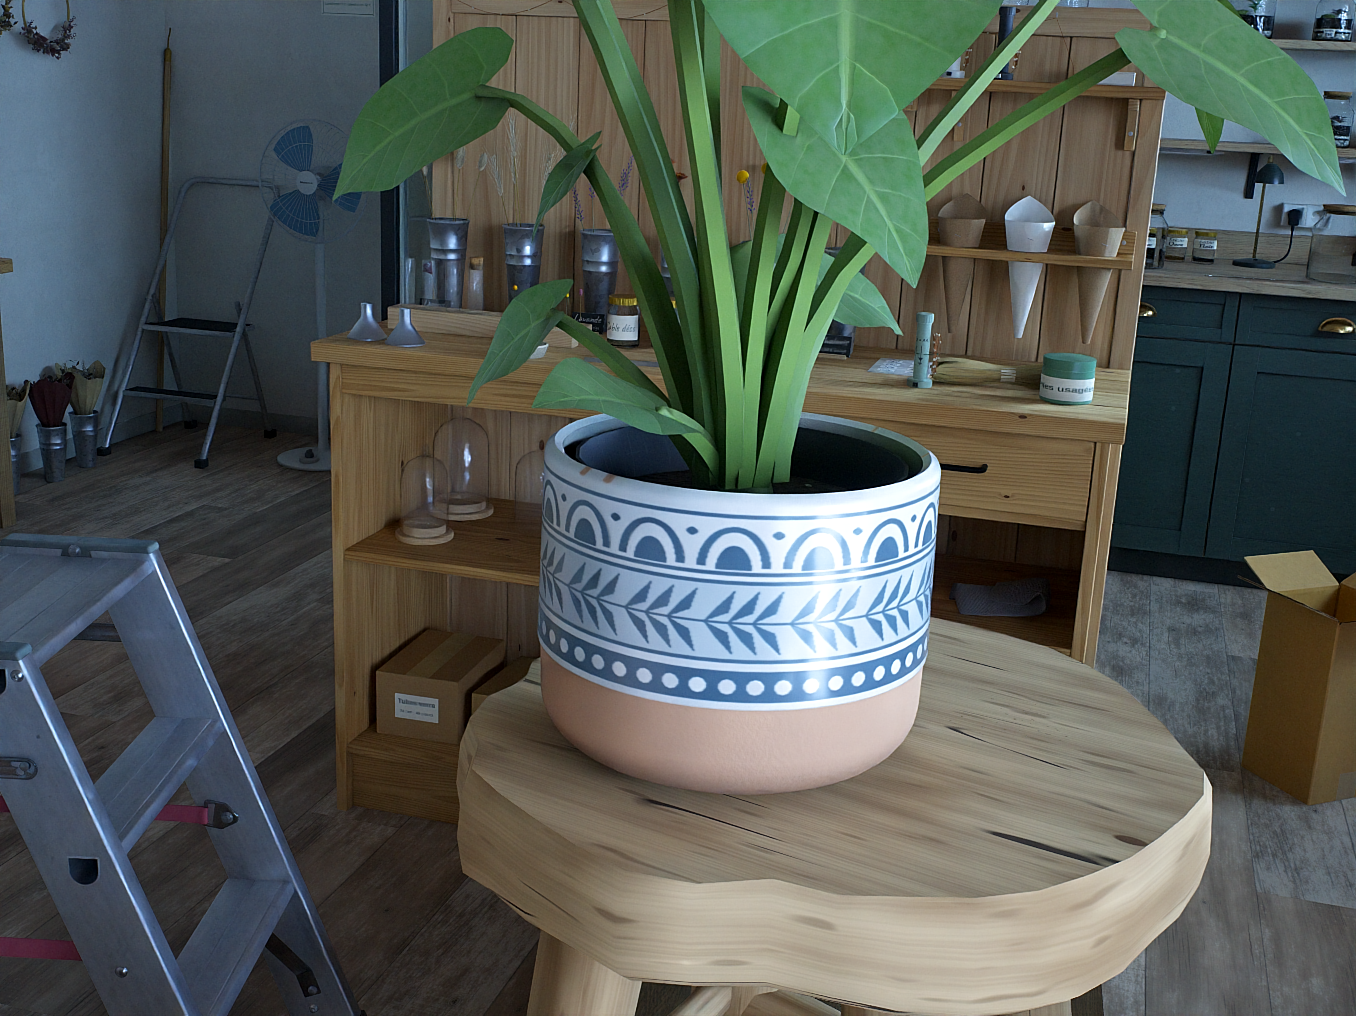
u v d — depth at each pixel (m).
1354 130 4.724
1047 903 0.493
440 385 2.742
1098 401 2.553
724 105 2.958
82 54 5.319
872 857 0.508
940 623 0.732
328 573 4.402
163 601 2.080
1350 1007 2.523
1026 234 2.744
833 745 0.524
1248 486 4.541
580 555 0.523
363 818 2.995
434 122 0.606
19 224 5.119
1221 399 4.494
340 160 5.679
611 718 0.527
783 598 0.501
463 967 2.518
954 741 0.601
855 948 0.484
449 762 2.932
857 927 0.483
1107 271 2.743
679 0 0.415
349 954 2.539
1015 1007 0.499
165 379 6.003
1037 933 0.492
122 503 4.982
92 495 5.055
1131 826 0.538
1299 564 3.395
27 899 2.657
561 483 0.528
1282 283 4.331
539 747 0.578
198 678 2.108
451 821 2.988
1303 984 2.583
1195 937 2.711
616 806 0.535
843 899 0.483
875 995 0.490
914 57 0.389
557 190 0.568
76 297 5.439
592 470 0.516
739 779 0.520
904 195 0.462
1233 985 2.570
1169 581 4.691
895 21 0.391
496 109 0.588
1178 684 3.873
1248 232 4.863
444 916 2.665
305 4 5.566
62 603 1.889
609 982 0.601
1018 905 0.490
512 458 3.266
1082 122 2.787
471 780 0.557
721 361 0.506
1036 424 2.433
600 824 0.522
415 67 0.629
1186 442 4.559
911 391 2.564
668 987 1.706
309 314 5.870
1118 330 2.847
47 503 4.944
